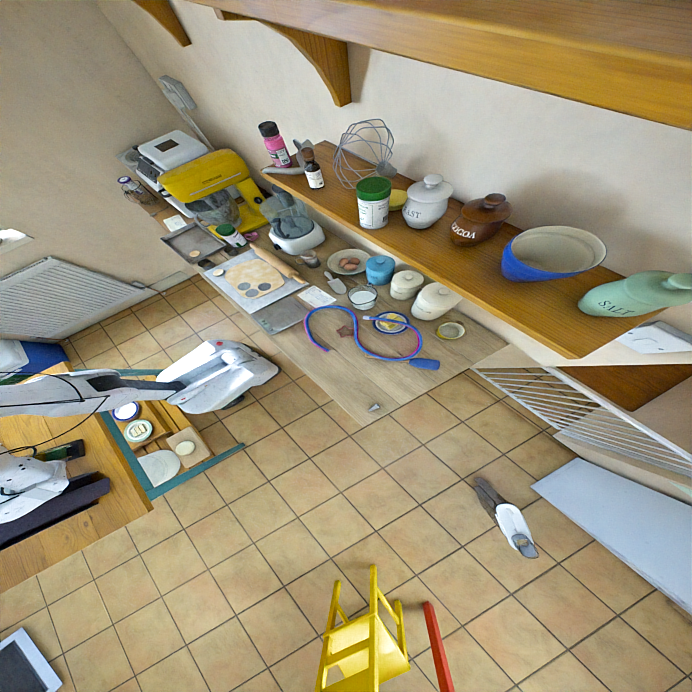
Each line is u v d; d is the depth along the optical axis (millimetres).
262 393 1702
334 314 916
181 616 1301
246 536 1400
